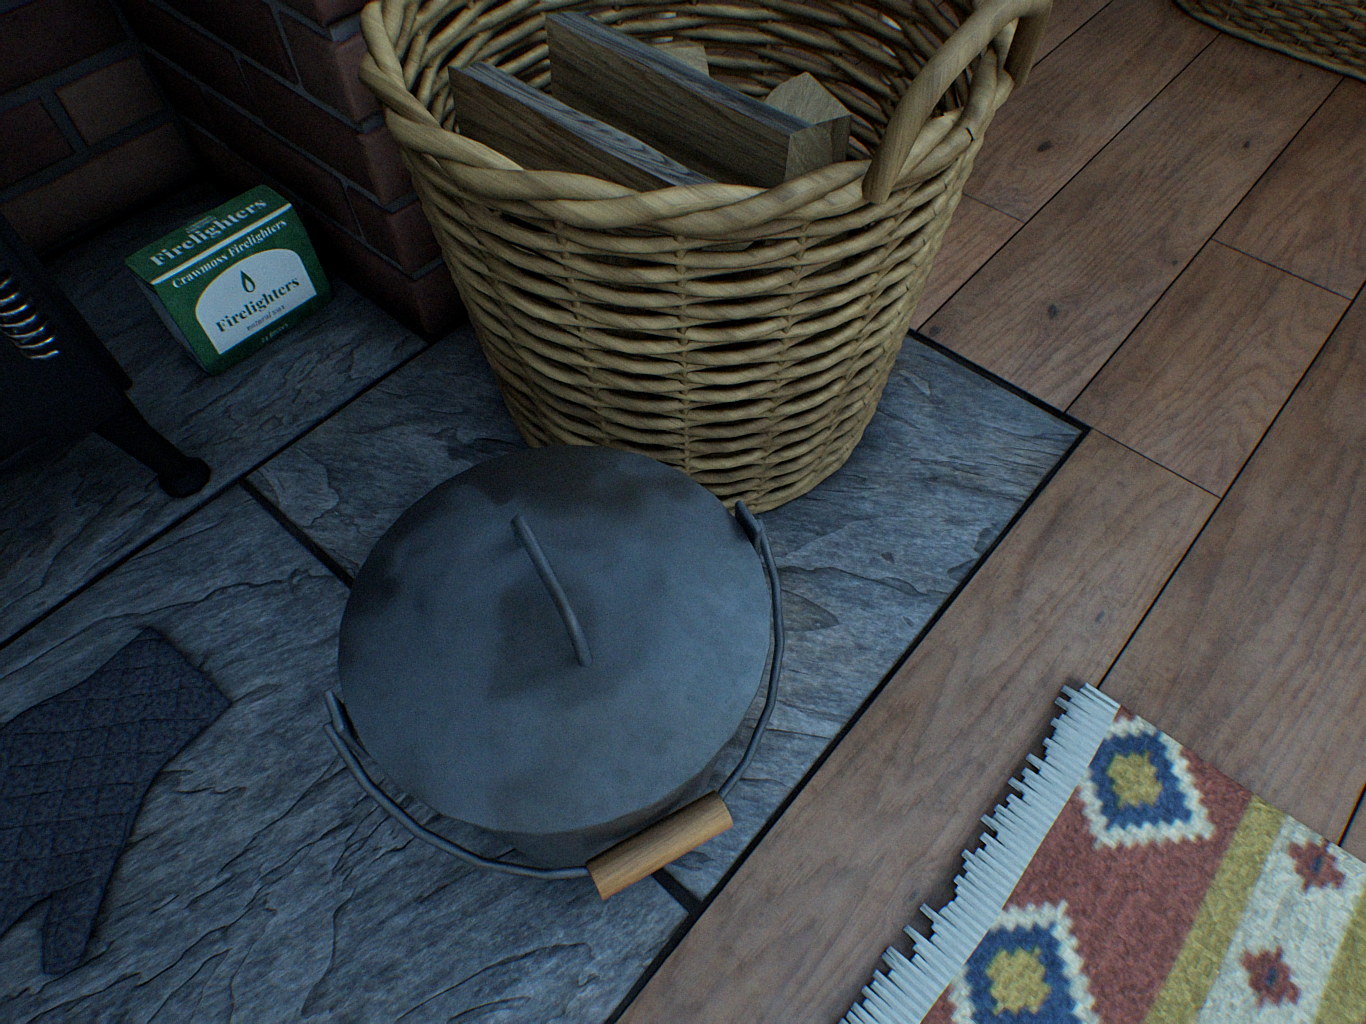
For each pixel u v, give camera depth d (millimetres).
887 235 542
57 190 951
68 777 643
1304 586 733
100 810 631
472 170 488
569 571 467
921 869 612
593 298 536
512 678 435
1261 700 678
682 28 775
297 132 801
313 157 824
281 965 583
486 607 457
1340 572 740
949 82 437
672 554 478
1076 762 647
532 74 813
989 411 843
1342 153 1062
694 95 588
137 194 1014
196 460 802
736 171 604
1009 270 952
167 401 859
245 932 594
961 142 501
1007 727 668
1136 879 602
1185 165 1052
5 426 606
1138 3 1264
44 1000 573
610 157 547
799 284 535
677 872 612
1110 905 593
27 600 736
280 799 644
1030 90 1144
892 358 734
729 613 465
